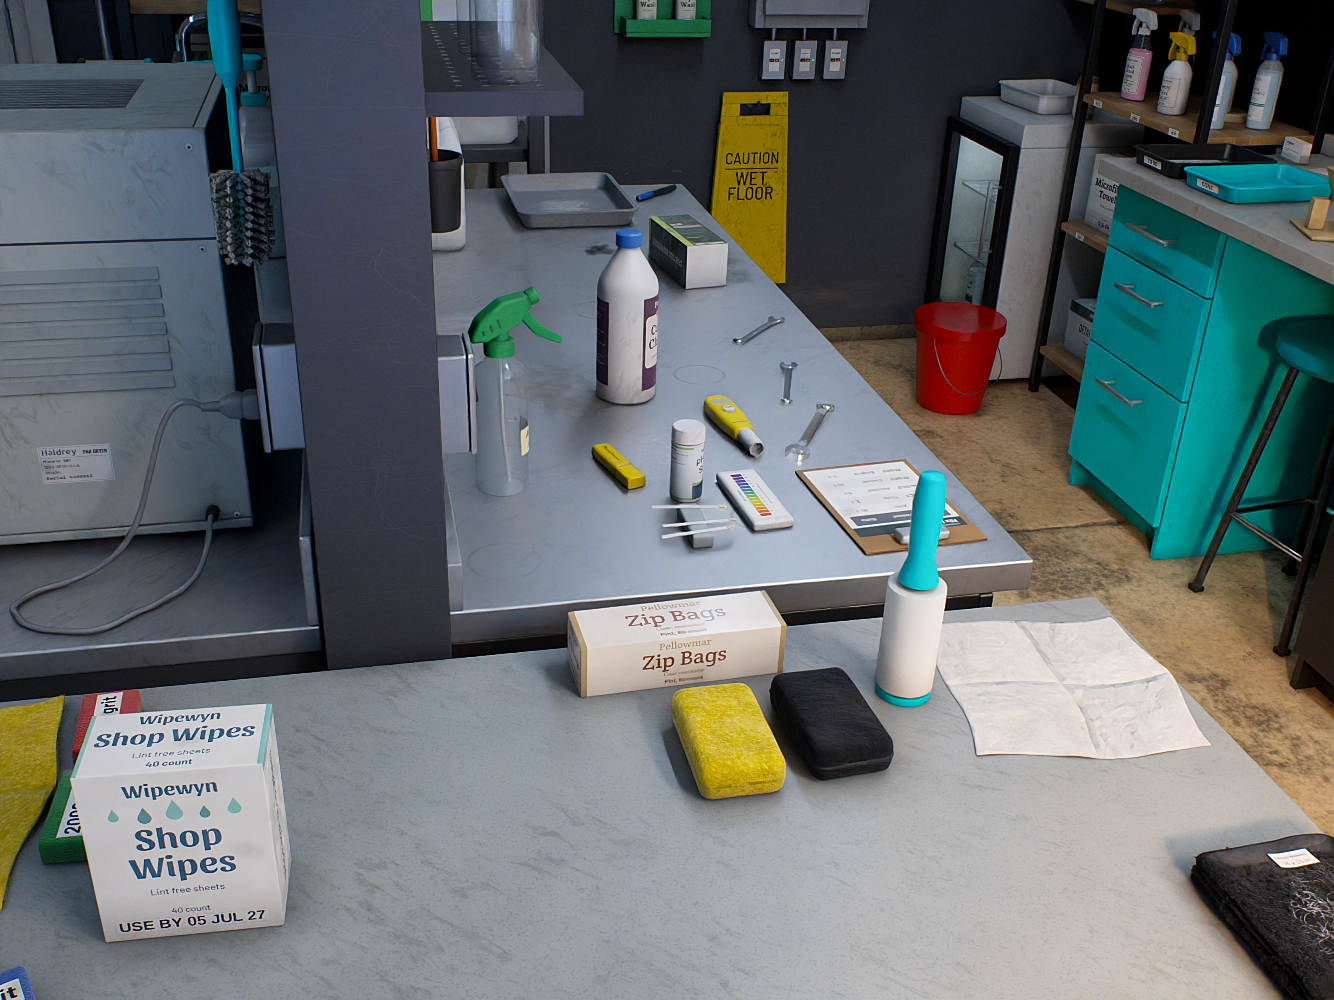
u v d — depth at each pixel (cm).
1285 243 262.6
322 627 131.9
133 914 94.1
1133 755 117.6
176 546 141.9
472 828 106.8
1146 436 324.9
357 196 107.7
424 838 105.6
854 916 99.4
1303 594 316.8
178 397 135.4
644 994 92.2
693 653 123.9
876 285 456.1
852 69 419.8
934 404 407.6
